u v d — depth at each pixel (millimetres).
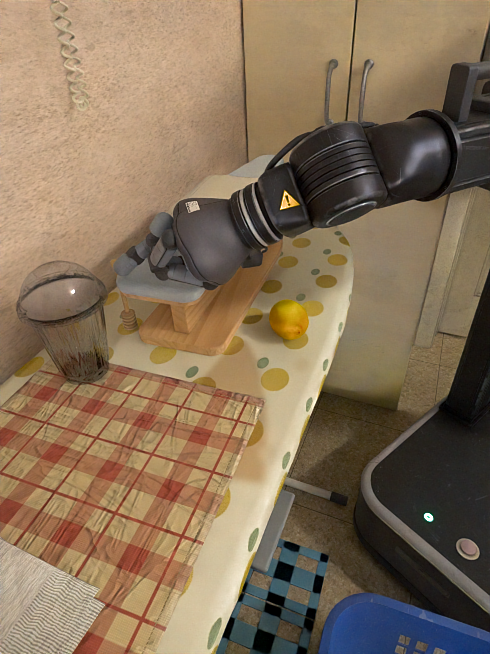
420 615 883
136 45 750
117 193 782
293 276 750
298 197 396
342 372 1568
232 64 1069
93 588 369
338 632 904
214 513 419
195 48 912
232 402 529
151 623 348
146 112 810
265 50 1075
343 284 727
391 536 1079
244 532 406
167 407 527
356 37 988
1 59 538
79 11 629
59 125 637
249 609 1149
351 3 957
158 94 831
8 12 534
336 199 368
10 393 560
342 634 922
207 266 420
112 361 598
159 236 454
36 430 508
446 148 397
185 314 594
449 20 910
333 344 616
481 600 920
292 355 593
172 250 429
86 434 501
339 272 756
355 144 369
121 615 354
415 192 409
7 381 580
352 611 911
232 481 447
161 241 423
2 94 549
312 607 1144
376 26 963
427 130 395
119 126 752
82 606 356
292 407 521
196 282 464
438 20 917
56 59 610
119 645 338
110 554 393
